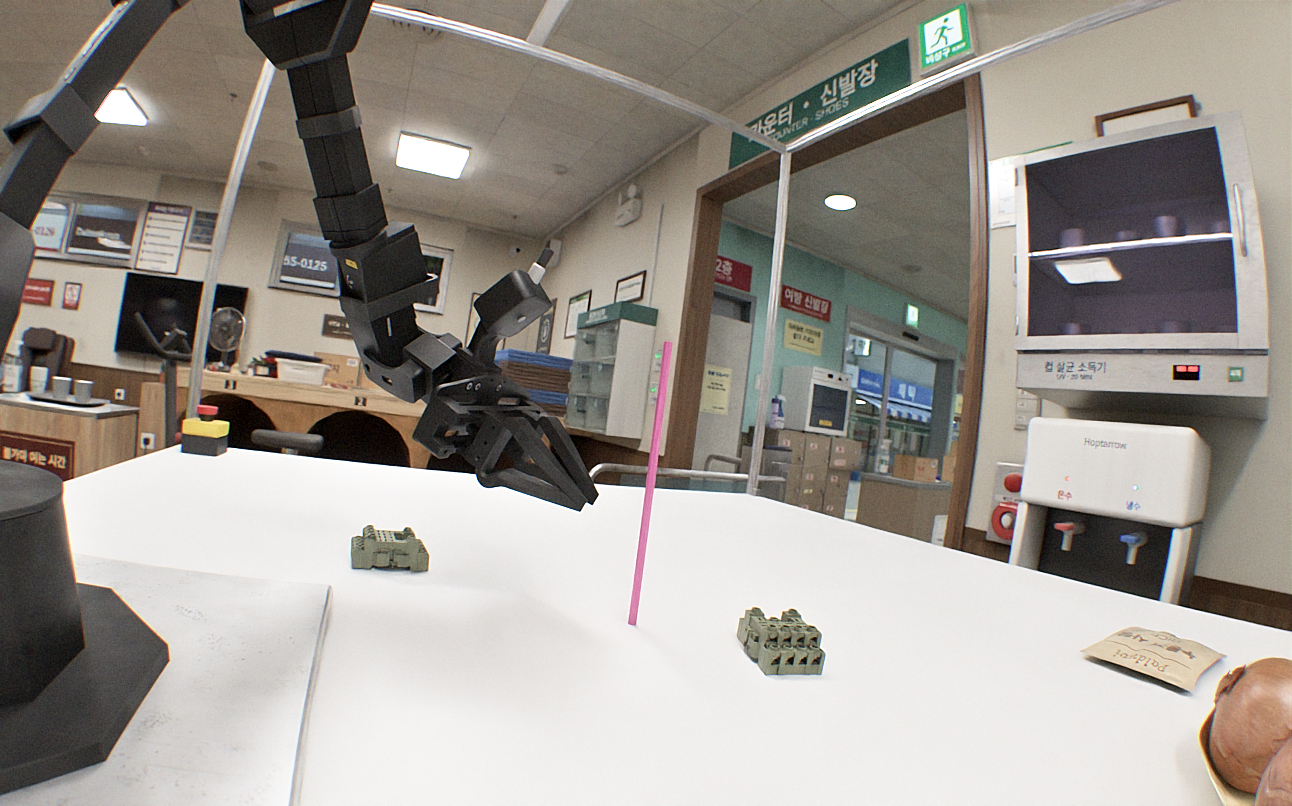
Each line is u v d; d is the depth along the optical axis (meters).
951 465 3.094
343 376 4.281
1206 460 0.718
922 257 4.259
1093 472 0.757
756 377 4.385
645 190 3.378
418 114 2.933
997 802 0.191
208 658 0.204
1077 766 0.210
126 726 0.135
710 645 0.383
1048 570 0.906
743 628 0.384
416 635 0.322
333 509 0.597
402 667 0.277
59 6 1.317
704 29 2.008
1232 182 0.556
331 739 0.195
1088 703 0.282
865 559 0.738
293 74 0.283
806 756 0.241
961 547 1.330
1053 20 1.092
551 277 4.958
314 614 0.289
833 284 4.778
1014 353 1.253
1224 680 0.184
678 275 2.878
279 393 2.688
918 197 3.202
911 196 3.213
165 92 2.355
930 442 6.022
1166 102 0.835
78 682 0.134
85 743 0.109
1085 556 0.842
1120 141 0.741
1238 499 0.720
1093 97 1.021
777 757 0.240
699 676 0.329
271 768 0.150
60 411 1.208
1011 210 1.263
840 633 0.429
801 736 0.261
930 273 4.608
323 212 0.347
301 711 0.191
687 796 0.204
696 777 0.219
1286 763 0.101
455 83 2.583
